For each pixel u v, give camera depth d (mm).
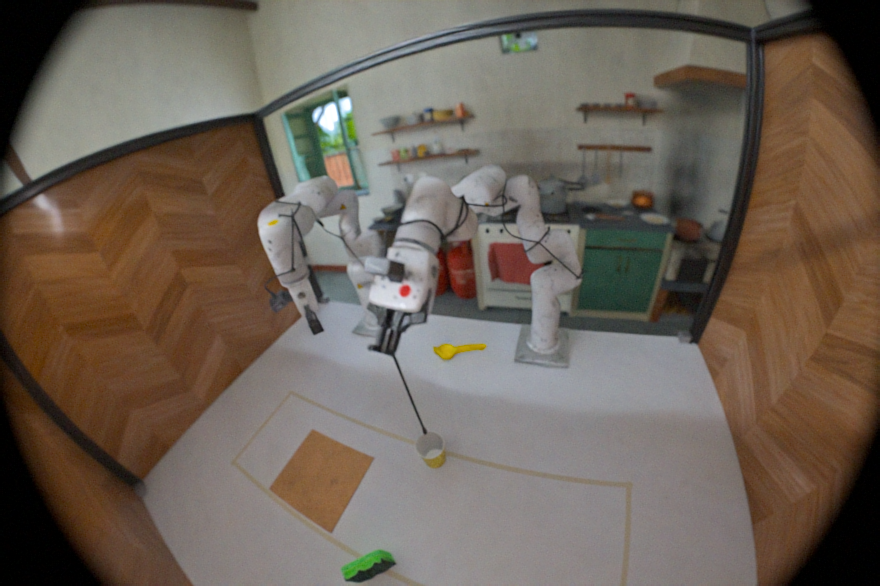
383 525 511
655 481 470
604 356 859
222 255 933
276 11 1948
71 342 382
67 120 750
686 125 1534
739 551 236
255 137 995
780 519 195
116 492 351
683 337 794
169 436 671
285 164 3054
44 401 251
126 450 497
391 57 670
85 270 435
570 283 790
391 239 2681
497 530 476
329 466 655
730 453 438
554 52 1640
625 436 600
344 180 8202
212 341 897
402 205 2495
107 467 396
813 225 272
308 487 597
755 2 587
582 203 2146
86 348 430
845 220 183
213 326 904
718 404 569
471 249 2496
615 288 1918
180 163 709
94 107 942
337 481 615
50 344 312
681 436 540
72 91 699
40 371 266
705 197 1740
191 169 756
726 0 697
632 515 423
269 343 1175
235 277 998
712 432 510
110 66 932
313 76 2316
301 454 689
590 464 564
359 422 789
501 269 2137
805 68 182
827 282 237
